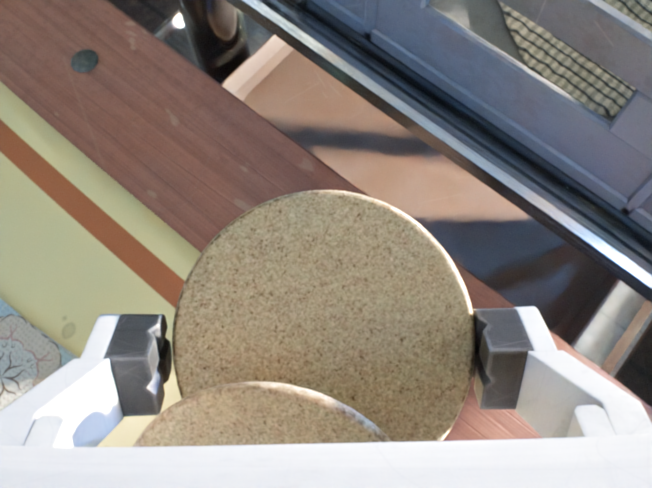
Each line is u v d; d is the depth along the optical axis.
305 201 0.151
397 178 0.700
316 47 0.389
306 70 0.751
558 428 0.136
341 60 0.383
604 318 0.663
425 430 0.147
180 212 0.347
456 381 0.148
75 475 0.100
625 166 0.322
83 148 0.362
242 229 0.151
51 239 0.341
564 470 0.101
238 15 0.697
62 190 0.352
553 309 0.646
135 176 0.355
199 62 0.752
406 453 0.105
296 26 0.392
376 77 0.378
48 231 0.343
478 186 0.696
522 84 0.329
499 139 0.374
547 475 0.100
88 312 0.327
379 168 0.705
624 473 0.100
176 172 0.356
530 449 0.106
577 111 0.316
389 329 0.149
